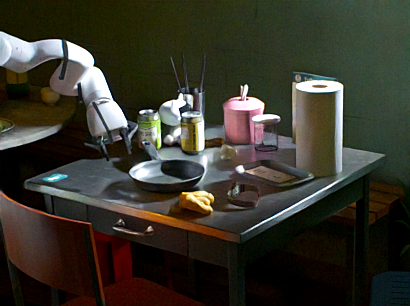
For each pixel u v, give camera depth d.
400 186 3.724
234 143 3.211
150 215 2.696
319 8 3.749
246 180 2.899
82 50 2.961
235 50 4.012
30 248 2.561
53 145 4.287
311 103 2.859
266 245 2.711
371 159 3.041
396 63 3.624
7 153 4.855
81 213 2.906
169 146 3.210
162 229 2.740
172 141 3.194
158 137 3.146
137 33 4.281
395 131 3.692
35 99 3.774
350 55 3.722
